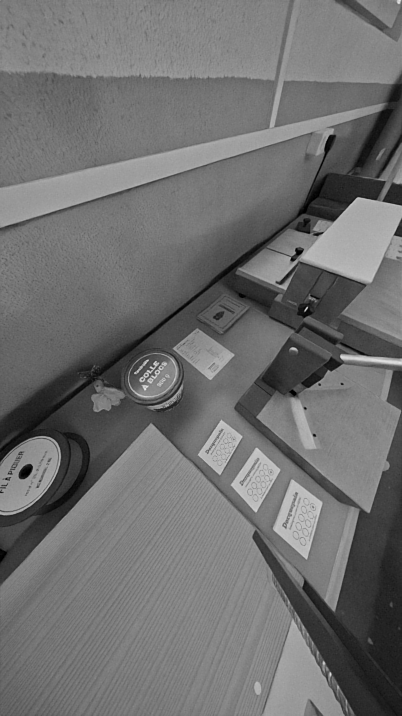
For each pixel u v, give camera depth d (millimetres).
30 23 173
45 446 296
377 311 446
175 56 268
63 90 208
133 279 422
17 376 338
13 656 196
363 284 332
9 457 288
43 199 234
